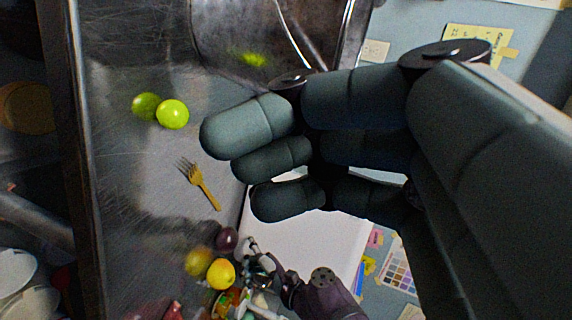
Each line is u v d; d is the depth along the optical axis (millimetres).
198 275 558
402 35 833
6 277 679
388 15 829
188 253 486
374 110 52
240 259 694
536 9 708
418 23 809
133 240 335
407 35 828
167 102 294
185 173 399
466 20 766
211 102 408
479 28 758
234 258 763
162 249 402
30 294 731
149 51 272
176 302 474
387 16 831
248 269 617
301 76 64
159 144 327
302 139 75
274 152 73
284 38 256
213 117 61
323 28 234
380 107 51
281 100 62
